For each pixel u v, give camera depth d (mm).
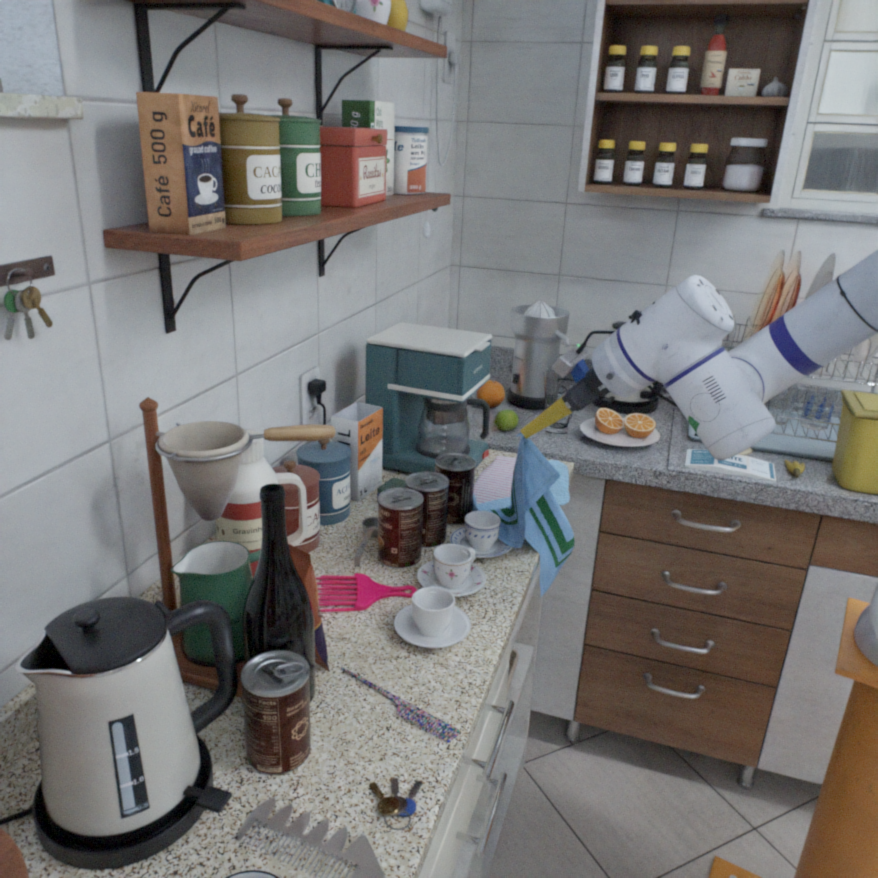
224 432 989
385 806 825
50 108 781
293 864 762
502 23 2027
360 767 883
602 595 1880
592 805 1950
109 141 897
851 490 1626
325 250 1481
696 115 1942
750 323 1844
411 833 803
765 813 1946
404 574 1264
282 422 1419
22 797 827
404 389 1546
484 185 2188
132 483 1032
